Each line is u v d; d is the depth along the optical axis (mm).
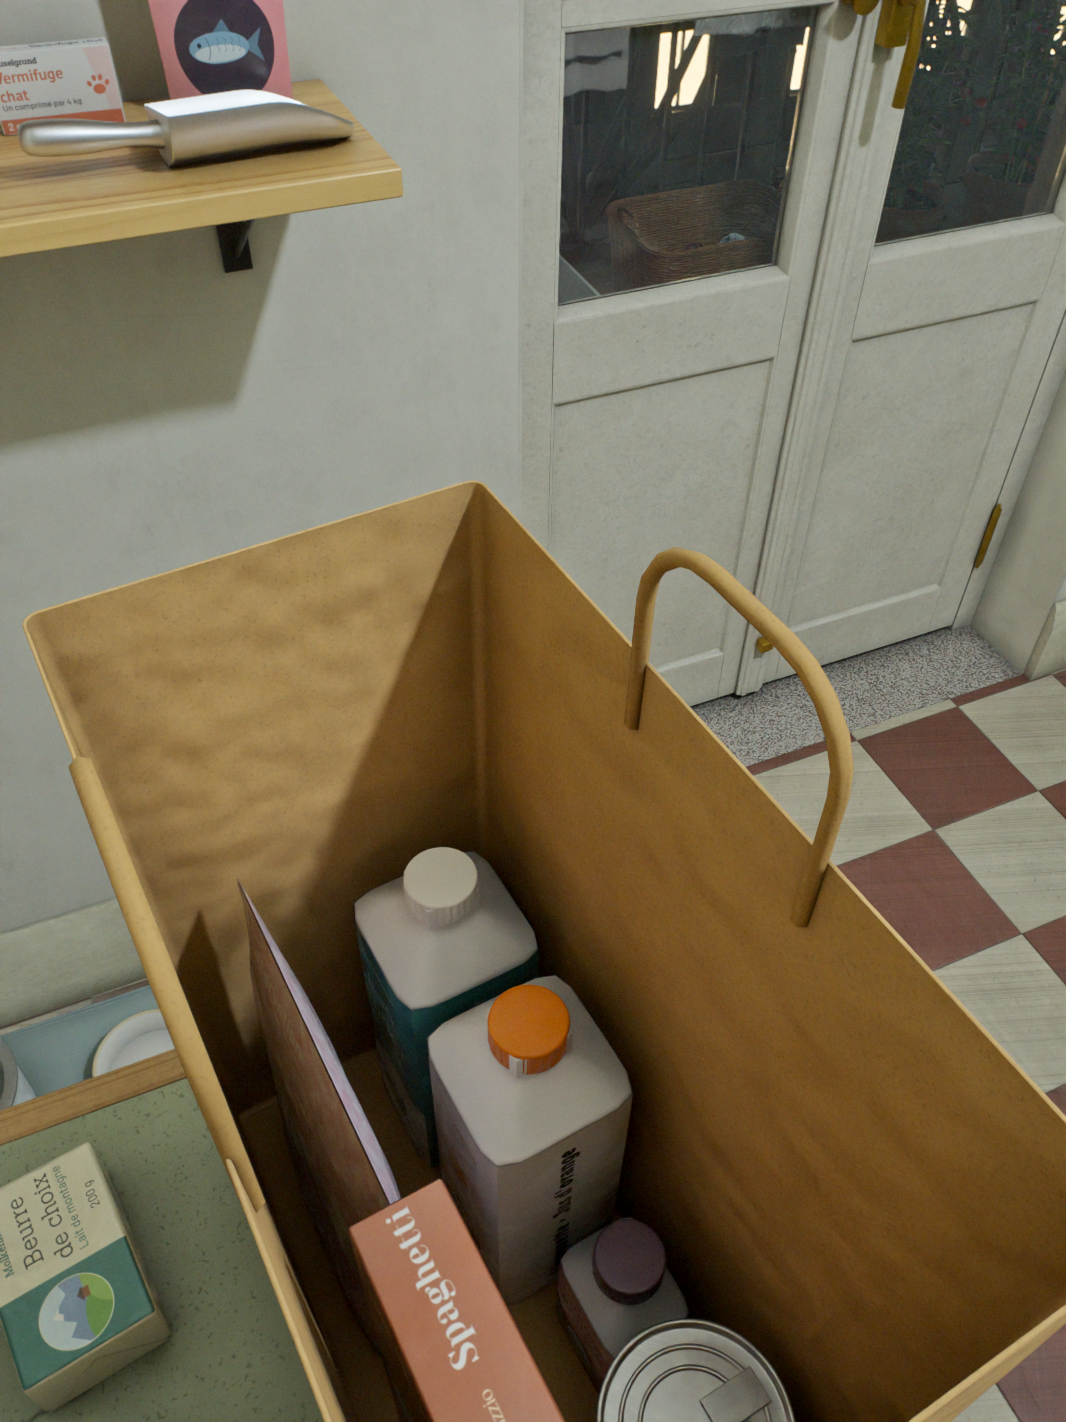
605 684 397
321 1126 439
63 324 954
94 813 245
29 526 1061
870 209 1379
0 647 1134
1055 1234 278
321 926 562
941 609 2008
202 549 1153
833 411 1579
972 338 1605
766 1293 455
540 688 451
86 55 793
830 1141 364
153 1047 1460
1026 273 1554
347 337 1064
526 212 1204
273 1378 543
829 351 1486
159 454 1066
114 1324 525
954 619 2050
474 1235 534
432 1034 483
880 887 1668
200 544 1148
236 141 761
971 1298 322
